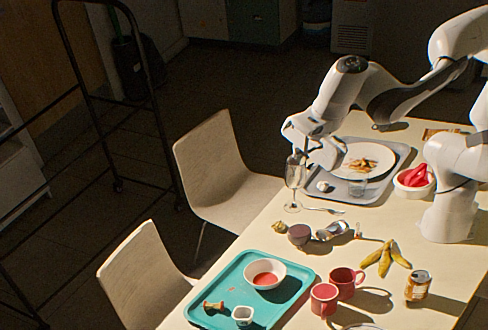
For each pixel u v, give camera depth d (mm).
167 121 4048
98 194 3676
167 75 4330
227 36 4362
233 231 2570
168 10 4361
